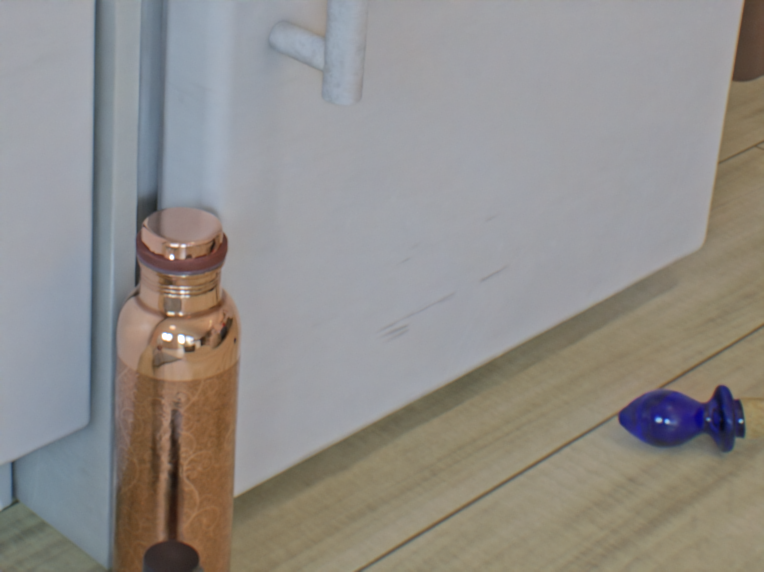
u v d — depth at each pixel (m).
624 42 1.251
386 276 1.139
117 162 0.994
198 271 0.956
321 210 1.071
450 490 1.193
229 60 0.974
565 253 1.285
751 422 1.231
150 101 1.032
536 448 1.243
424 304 1.179
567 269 1.294
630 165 1.311
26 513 1.149
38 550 1.115
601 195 1.295
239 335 0.988
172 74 1.000
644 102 1.296
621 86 1.267
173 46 0.994
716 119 1.381
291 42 0.977
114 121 0.983
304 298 1.086
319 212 1.070
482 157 1.173
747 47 1.855
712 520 1.177
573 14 1.195
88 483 1.091
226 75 0.977
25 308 0.988
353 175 1.082
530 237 1.245
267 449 1.108
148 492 0.999
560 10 1.183
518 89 1.177
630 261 1.356
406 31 1.074
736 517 1.181
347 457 1.222
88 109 0.974
